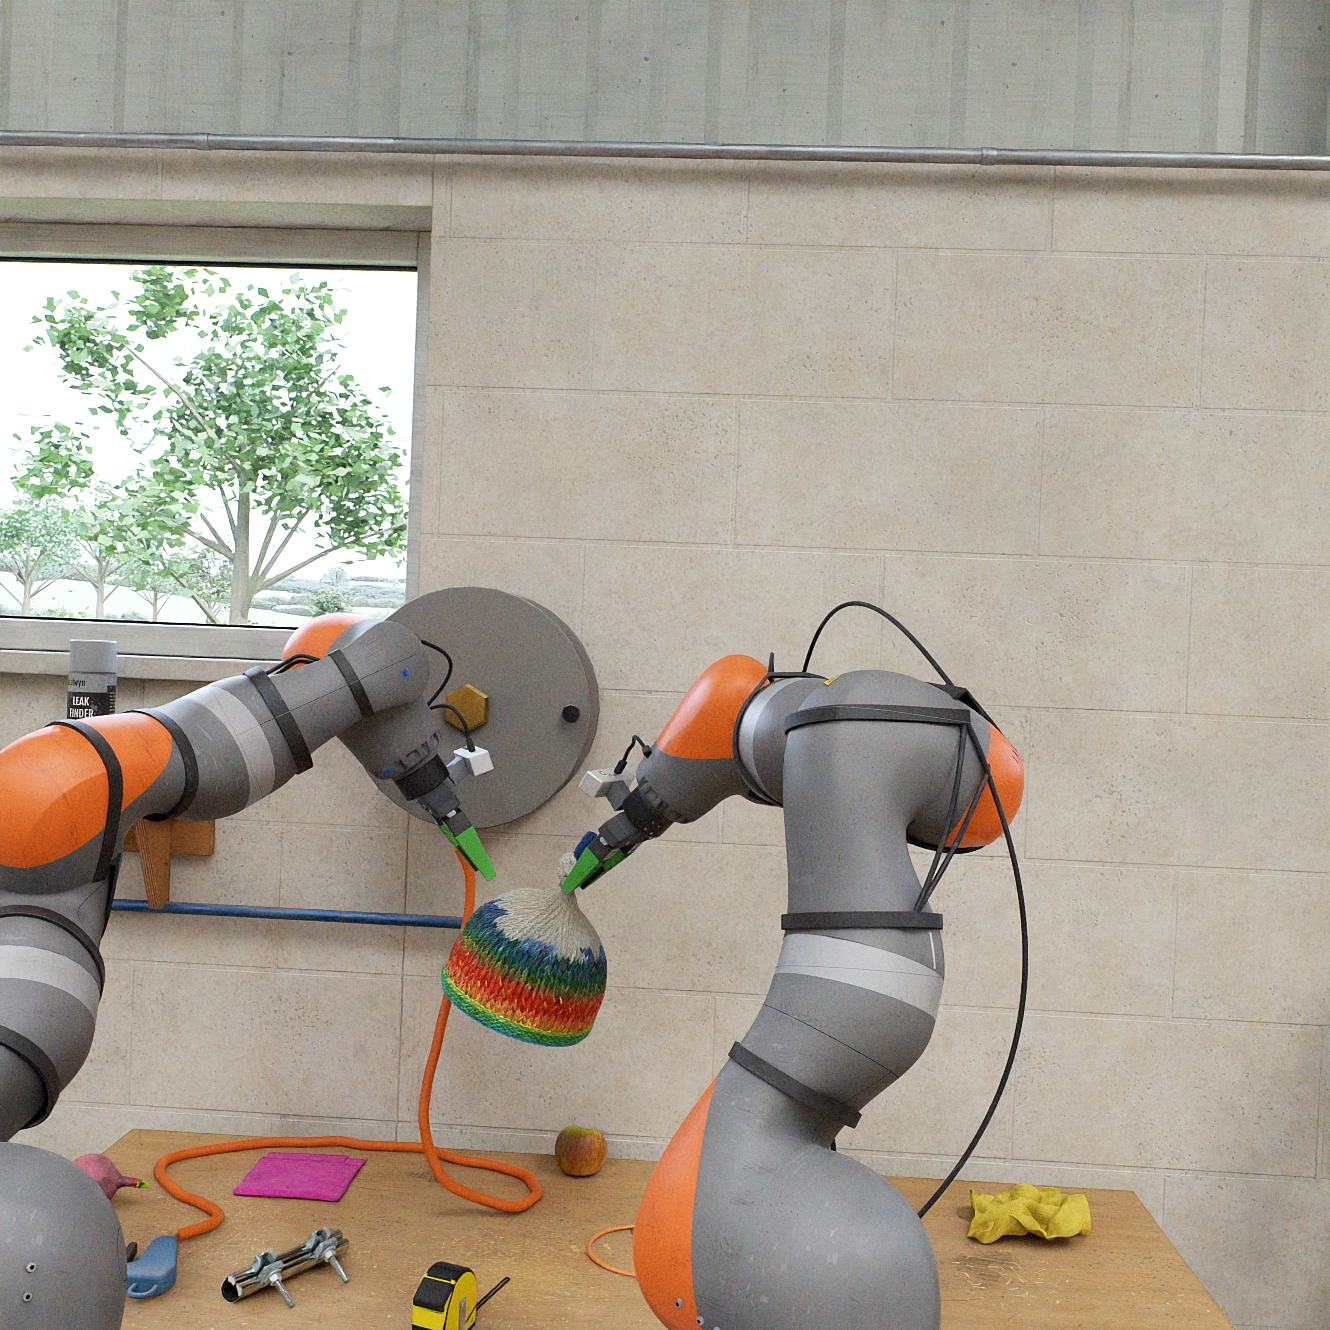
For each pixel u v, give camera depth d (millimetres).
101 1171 1674
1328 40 2080
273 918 1957
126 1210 1695
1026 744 1925
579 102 2149
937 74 2116
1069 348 1916
